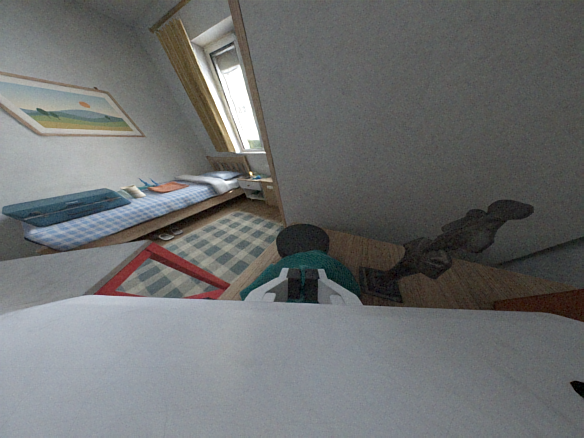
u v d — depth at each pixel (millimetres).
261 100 228
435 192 219
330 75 172
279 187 370
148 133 1589
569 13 98
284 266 130
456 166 185
